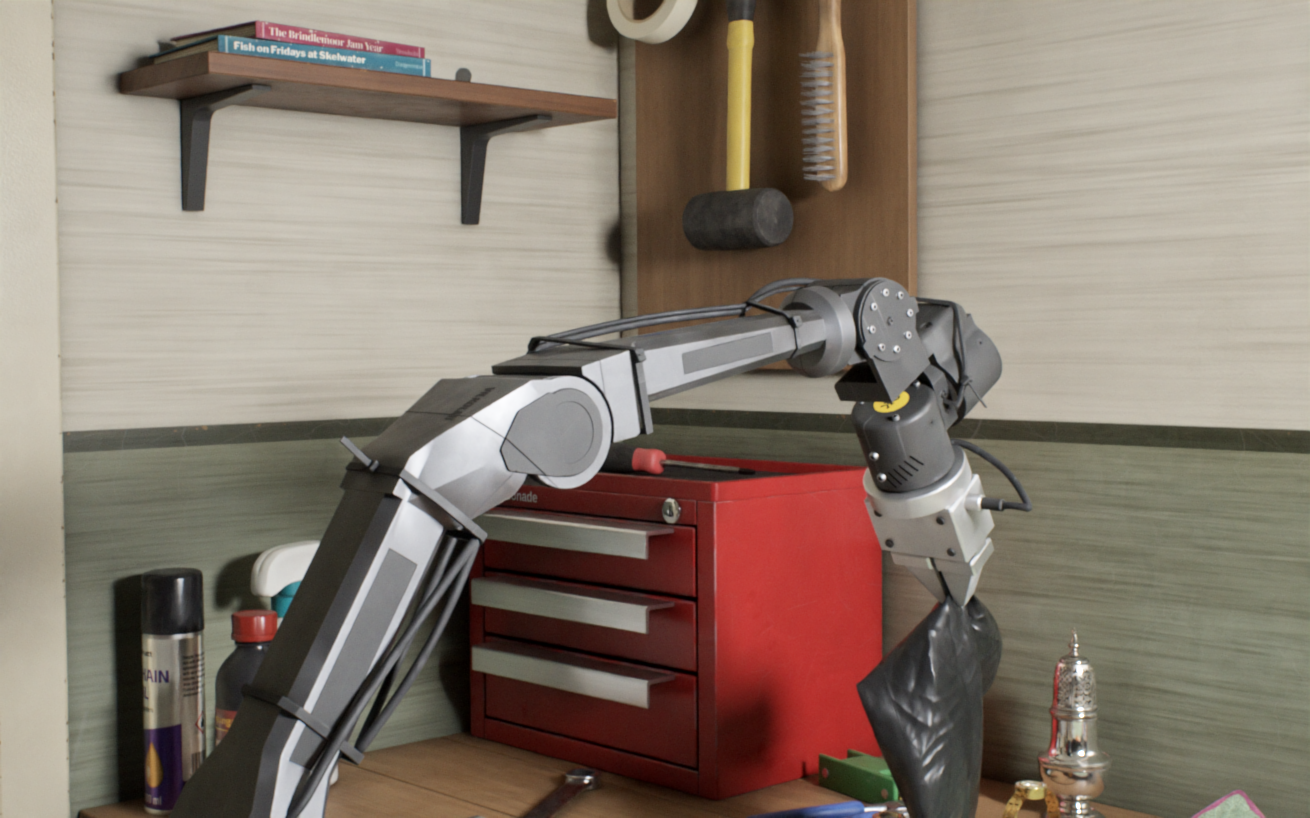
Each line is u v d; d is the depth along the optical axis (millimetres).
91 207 1433
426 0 1663
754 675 1471
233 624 1347
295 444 1571
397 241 1645
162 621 1409
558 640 1586
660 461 1633
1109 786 1425
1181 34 1358
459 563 845
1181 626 1372
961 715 1164
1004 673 1498
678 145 1751
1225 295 1337
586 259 1810
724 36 1700
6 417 1375
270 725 801
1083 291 1429
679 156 1751
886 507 1117
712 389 1749
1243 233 1325
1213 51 1338
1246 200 1322
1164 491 1380
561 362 911
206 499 1511
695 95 1731
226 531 1525
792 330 1018
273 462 1556
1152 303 1383
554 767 1563
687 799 1450
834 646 1542
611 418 904
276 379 1557
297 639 822
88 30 1428
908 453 1094
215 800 799
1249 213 1320
